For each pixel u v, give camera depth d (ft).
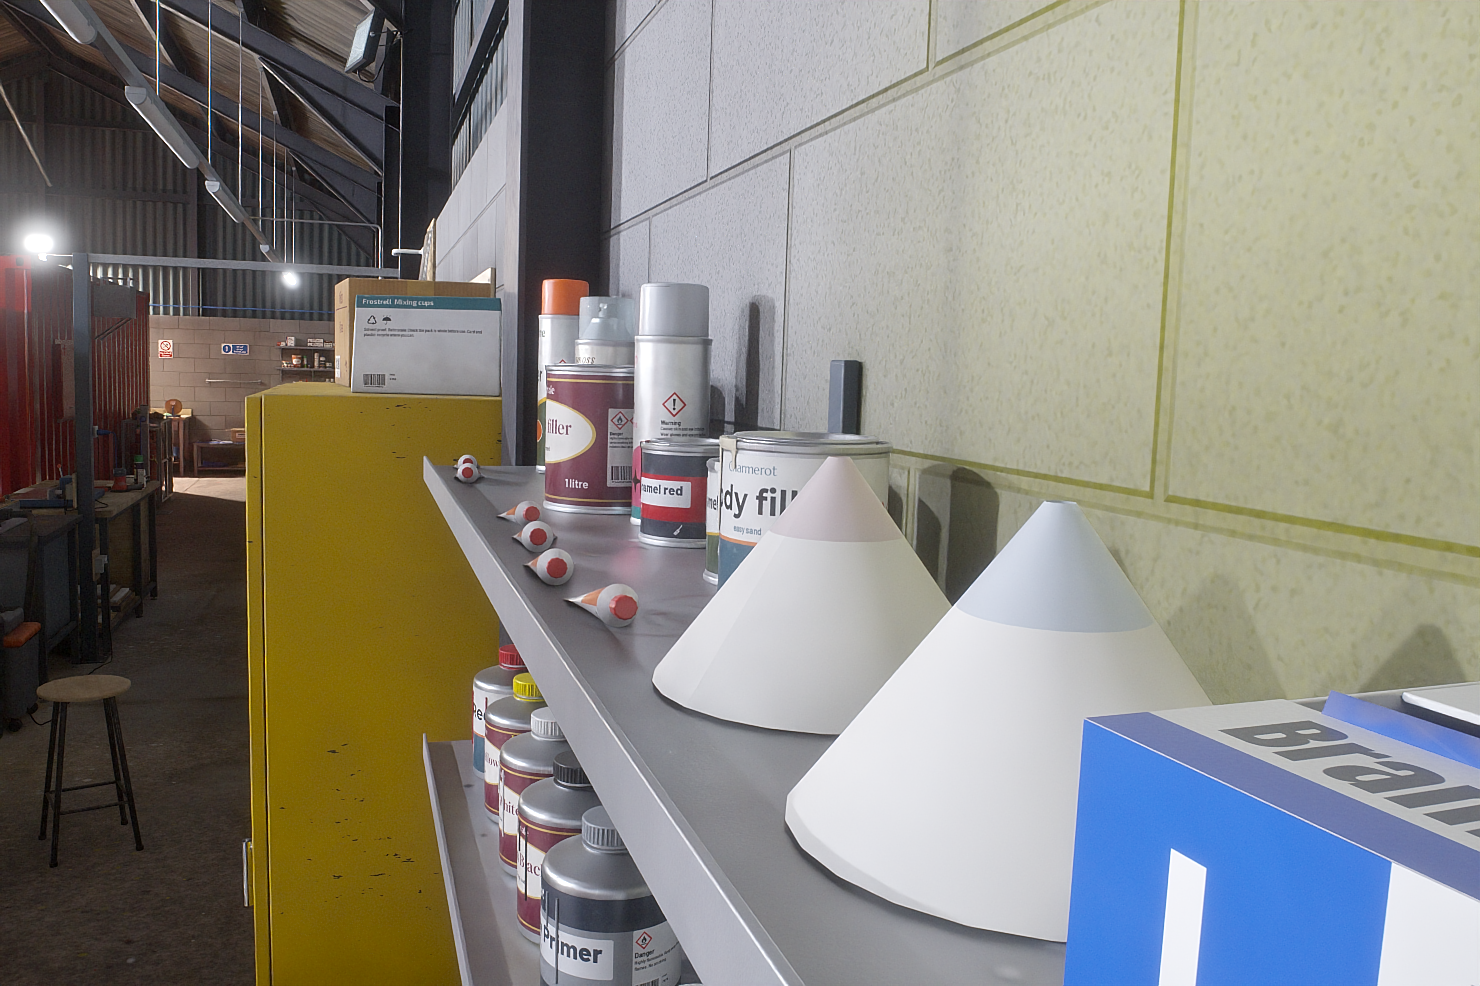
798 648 1.423
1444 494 1.143
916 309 2.247
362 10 27.654
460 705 5.555
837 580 1.464
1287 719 0.687
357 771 5.436
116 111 57.440
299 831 5.382
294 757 5.339
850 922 0.903
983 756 0.961
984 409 2.003
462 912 3.382
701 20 3.650
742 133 3.260
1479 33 1.099
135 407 48.474
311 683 5.328
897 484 2.327
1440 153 1.144
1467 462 1.118
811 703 1.383
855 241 2.521
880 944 0.869
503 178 8.635
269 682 5.269
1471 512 1.114
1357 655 1.246
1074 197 1.747
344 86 32.322
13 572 19.426
